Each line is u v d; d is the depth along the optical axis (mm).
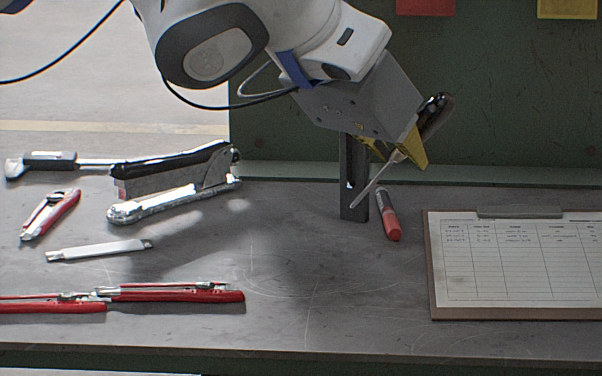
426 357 1779
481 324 1846
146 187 2127
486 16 2210
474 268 1974
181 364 1874
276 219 2125
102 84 5628
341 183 2107
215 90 5565
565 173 2254
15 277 1964
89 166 2301
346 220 2121
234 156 2220
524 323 1848
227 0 1721
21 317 1865
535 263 1987
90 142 5103
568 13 2150
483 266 1979
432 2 2159
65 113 5353
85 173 2276
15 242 2059
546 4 2148
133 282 1950
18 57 5913
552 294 1907
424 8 2162
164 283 1921
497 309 1872
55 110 5381
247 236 2075
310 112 1907
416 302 1898
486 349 1791
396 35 2228
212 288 1912
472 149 2275
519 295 1905
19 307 1872
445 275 1956
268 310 1880
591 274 1958
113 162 2291
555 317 1853
